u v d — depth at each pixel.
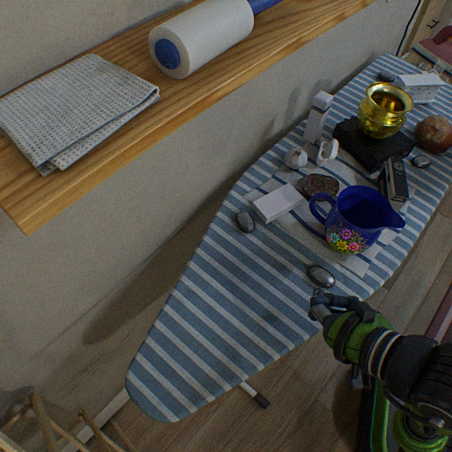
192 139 0.641
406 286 1.619
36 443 0.900
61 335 0.682
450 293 1.599
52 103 0.302
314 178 0.784
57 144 0.274
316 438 1.260
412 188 0.799
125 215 0.619
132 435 1.240
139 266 0.773
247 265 0.676
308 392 1.353
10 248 0.451
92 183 0.282
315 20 0.424
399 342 0.391
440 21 2.014
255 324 0.614
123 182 0.561
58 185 0.266
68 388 0.856
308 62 0.820
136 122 0.307
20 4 0.287
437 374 0.338
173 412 0.531
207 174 0.766
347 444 1.249
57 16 0.321
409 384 0.358
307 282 0.662
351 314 0.451
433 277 1.649
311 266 0.681
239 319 0.618
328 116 0.922
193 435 1.252
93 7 0.345
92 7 0.344
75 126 0.286
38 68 0.340
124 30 0.392
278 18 0.421
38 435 0.879
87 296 0.676
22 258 0.479
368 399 1.233
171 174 0.656
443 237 1.778
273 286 0.655
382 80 1.029
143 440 1.233
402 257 0.701
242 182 0.786
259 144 0.885
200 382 0.558
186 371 0.566
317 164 0.812
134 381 0.553
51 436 0.538
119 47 0.372
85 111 0.297
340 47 0.914
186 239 0.884
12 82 0.327
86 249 0.587
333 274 0.673
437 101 0.991
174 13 0.418
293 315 0.626
